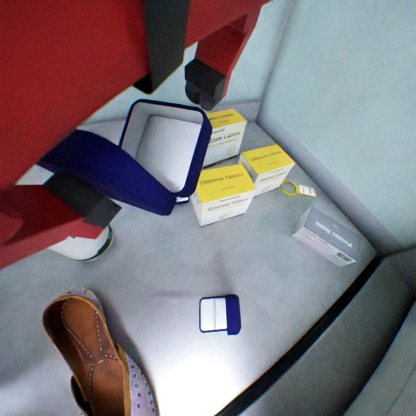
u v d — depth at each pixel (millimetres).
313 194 454
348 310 305
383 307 318
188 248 323
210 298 279
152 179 57
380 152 337
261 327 269
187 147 99
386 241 385
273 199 429
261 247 350
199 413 196
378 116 317
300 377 236
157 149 102
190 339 244
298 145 519
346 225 423
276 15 372
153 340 235
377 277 355
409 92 259
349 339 276
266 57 455
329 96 386
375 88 302
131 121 95
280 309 289
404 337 254
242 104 529
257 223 381
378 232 396
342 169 425
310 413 209
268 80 523
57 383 180
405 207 328
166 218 349
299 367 244
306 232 341
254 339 258
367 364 255
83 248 237
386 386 195
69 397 175
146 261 296
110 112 365
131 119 95
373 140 341
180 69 372
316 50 367
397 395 170
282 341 262
